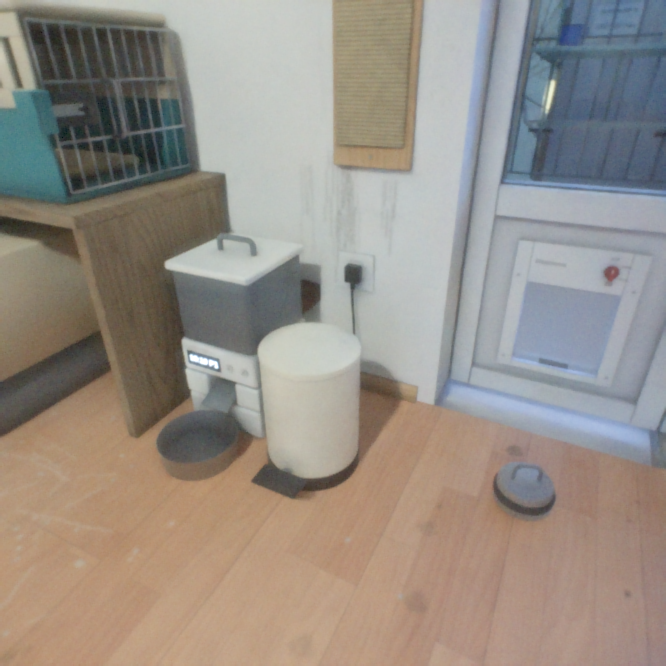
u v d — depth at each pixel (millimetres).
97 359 1211
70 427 1070
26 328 1019
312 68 915
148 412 1046
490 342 1147
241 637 678
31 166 854
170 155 1103
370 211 987
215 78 1015
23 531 835
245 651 662
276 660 652
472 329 1131
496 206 990
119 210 872
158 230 963
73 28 1066
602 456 979
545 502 827
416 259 987
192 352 997
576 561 776
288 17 894
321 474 889
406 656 655
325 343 831
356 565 771
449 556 784
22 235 1043
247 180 1089
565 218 941
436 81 829
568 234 970
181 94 1069
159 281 993
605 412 1075
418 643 669
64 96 792
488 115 924
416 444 1012
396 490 904
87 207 845
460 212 945
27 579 759
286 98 963
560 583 744
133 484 924
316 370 785
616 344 1005
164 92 1036
